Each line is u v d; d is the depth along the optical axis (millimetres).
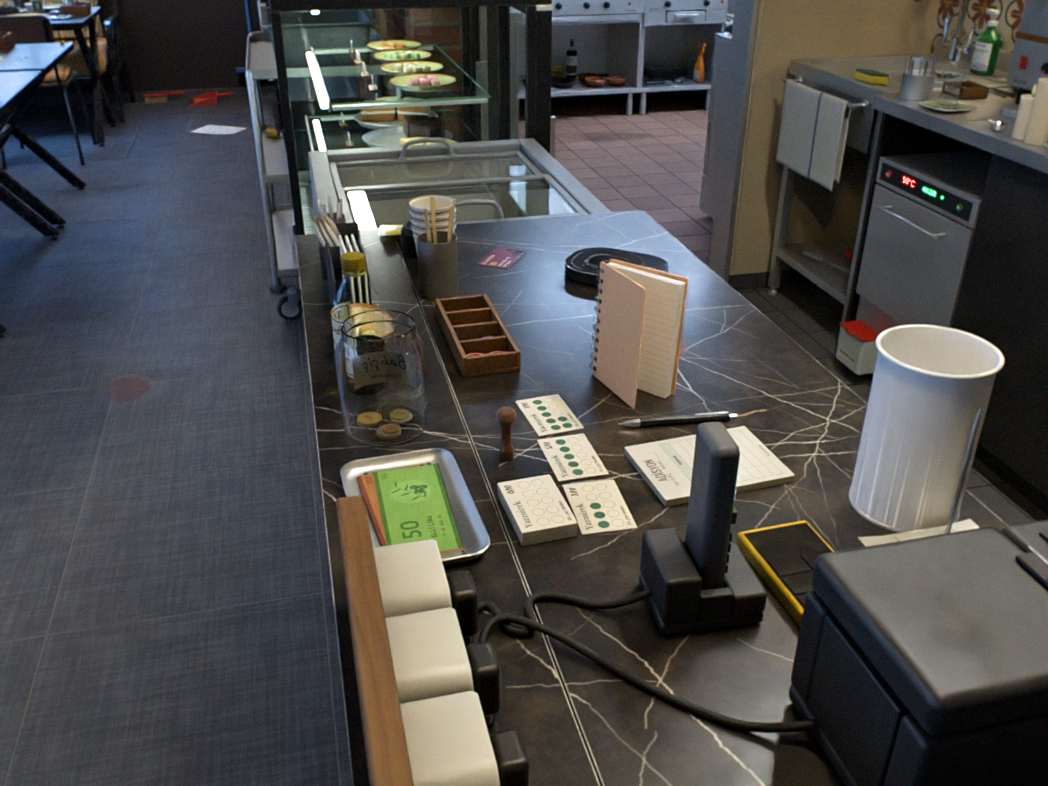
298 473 2661
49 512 2496
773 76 3459
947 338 917
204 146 5894
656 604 793
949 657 569
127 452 2757
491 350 1244
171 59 6994
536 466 1017
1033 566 637
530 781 663
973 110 2672
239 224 4570
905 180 2812
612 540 904
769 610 818
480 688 660
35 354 3323
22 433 2851
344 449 1047
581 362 1236
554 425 1092
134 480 2629
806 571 836
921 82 2759
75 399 3037
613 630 796
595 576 857
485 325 1279
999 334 2487
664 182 5207
